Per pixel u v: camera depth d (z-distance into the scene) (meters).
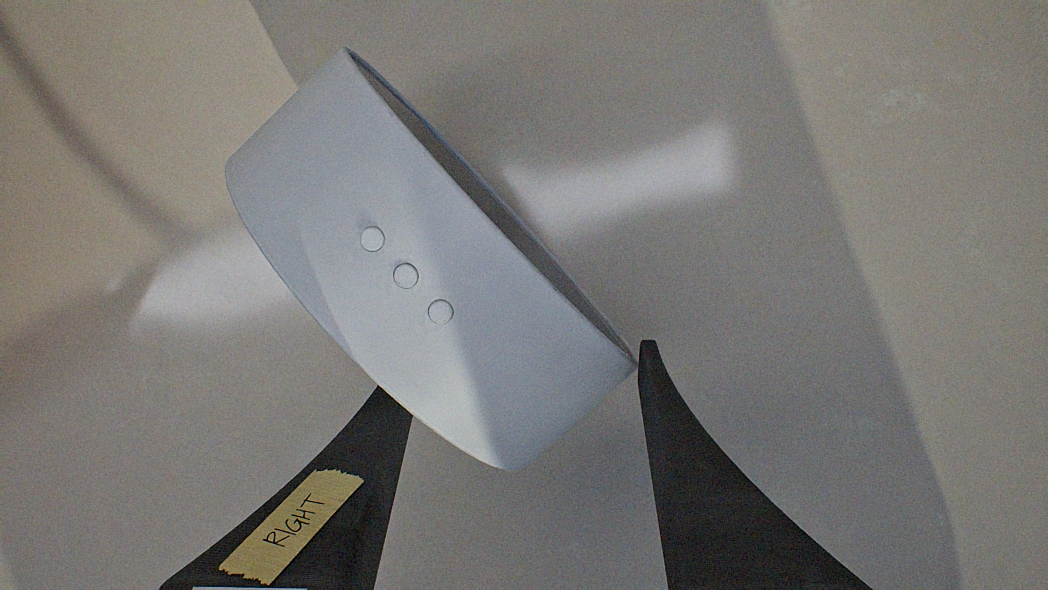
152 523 0.302
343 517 0.150
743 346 0.287
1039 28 0.273
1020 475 0.288
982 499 0.289
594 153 0.283
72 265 0.294
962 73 0.275
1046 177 0.278
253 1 0.282
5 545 0.305
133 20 0.284
